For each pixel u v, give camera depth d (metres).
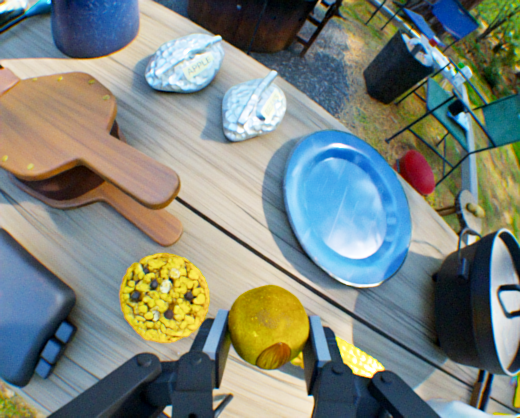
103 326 0.219
